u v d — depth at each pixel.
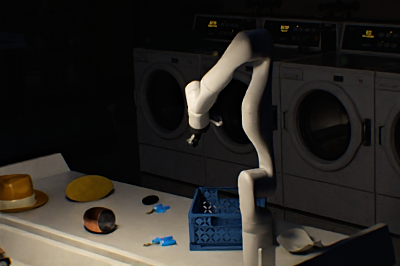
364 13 6.199
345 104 5.186
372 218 5.253
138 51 6.508
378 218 5.222
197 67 6.091
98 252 3.007
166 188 6.572
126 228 3.440
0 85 10.577
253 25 6.384
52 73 10.769
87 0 10.823
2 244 3.222
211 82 2.879
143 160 6.695
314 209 5.565
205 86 2.903
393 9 6.026
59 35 10.731
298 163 5.587
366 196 5.254
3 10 10.470
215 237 3.157
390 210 5.150
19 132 9.306
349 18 6.298
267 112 2.777
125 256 2.916
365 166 5.218
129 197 3.837
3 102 10.627
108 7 10.796
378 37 5.709
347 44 5.871
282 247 3.165
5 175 3.846
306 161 5.477
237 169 5.992
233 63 2.771
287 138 5.616
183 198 3.789
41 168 4.220
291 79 5.508
